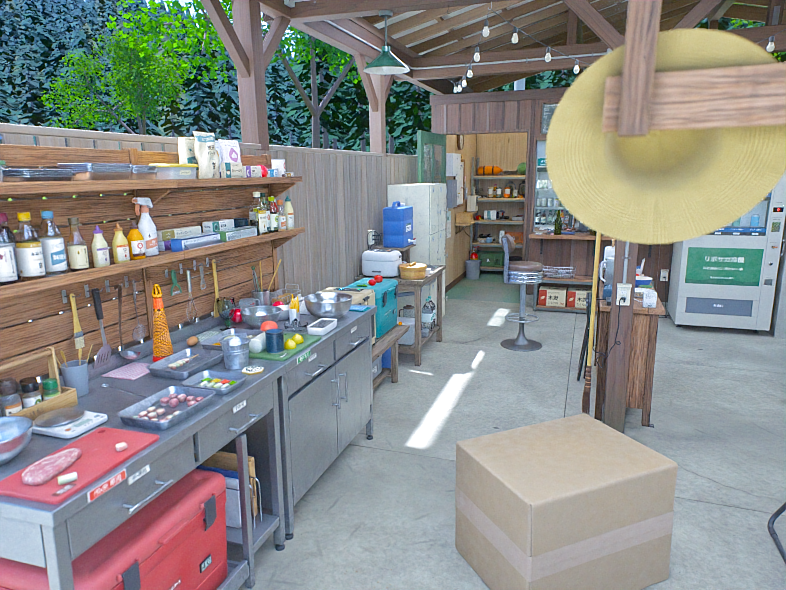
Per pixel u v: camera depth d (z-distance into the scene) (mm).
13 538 1472
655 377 4563
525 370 4741
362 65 4956
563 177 1093
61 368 2052
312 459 2766
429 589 2296
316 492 2984
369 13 3619
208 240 2648
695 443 3482
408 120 48234
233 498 2397
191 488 2055
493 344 5451
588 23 3210
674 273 6059
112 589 1660
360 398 3324
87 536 1522
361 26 4805
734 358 5001
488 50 7316
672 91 951
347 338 3087
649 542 2255
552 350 5254
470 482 2341
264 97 3462
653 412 3917
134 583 1712
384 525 2703
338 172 4474
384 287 4326
